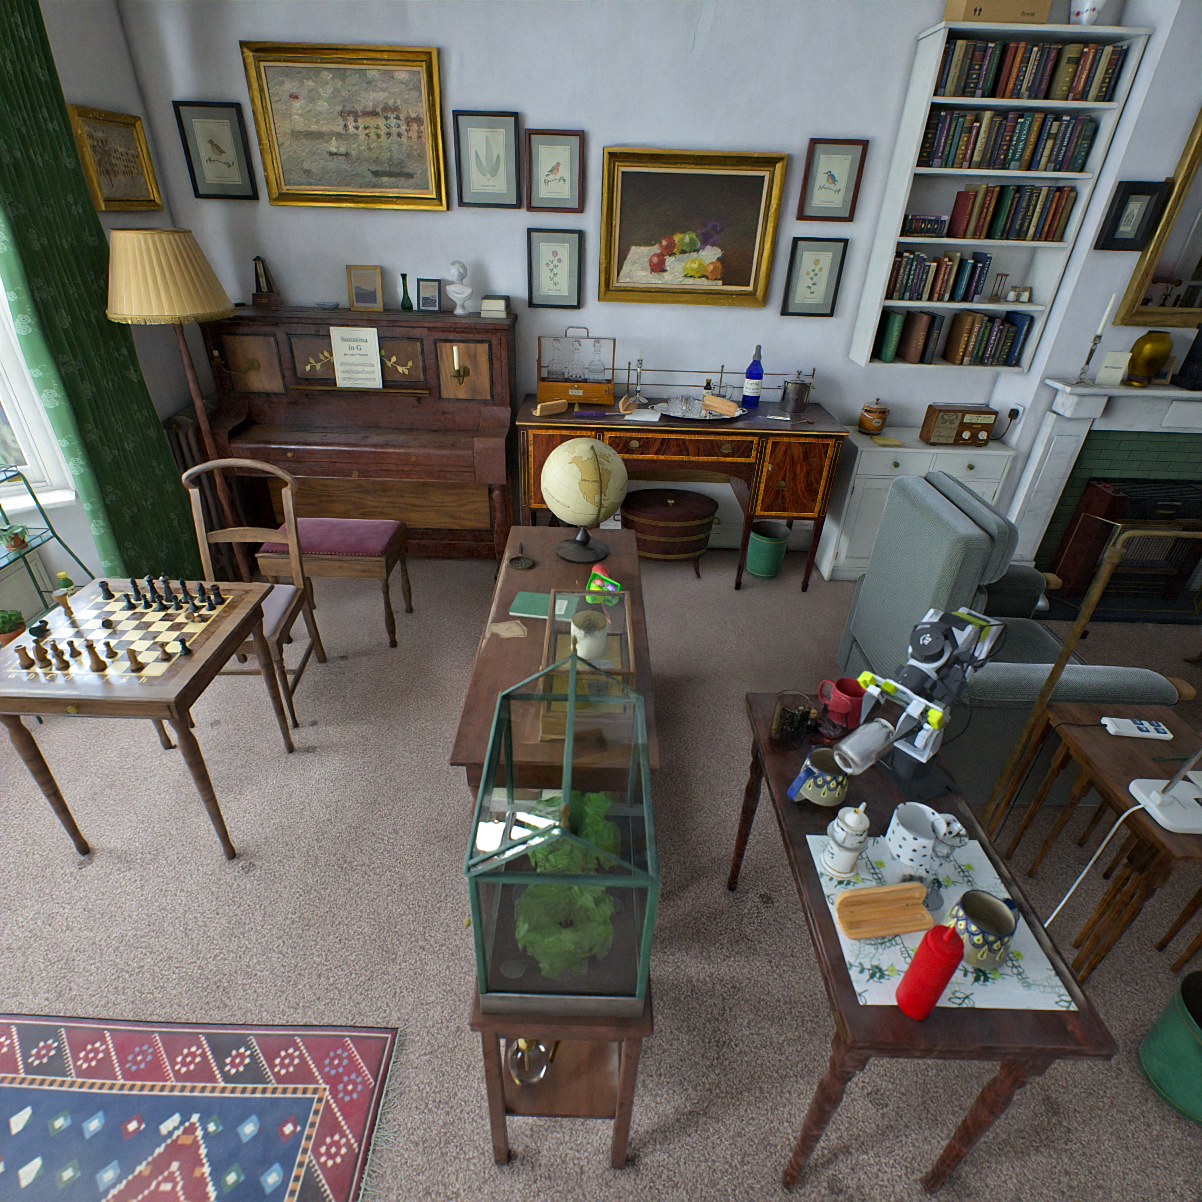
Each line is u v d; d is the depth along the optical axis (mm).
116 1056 1607
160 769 2410
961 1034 1024
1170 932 1880
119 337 2734
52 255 2395
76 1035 1644
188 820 2219
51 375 2424
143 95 2984
